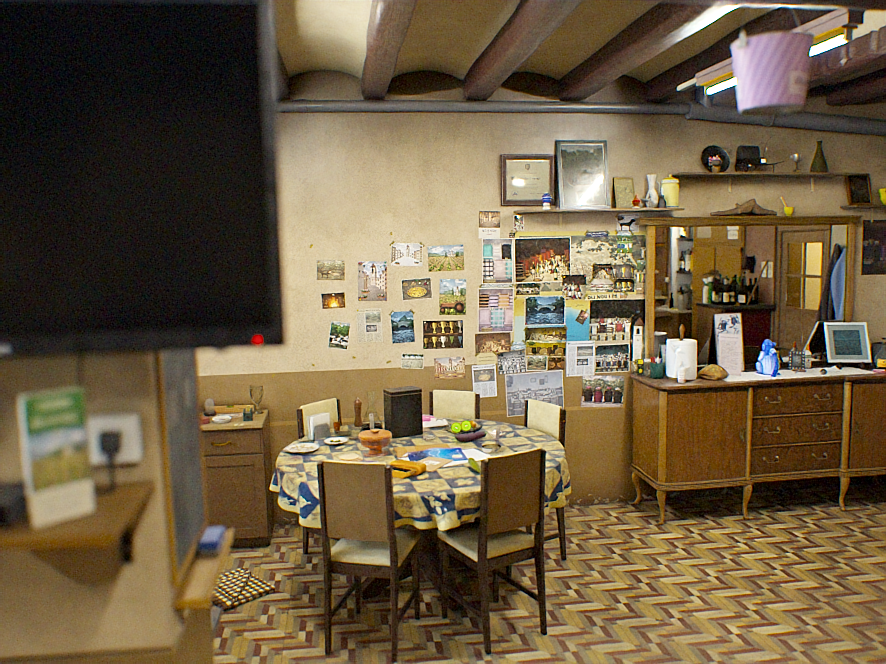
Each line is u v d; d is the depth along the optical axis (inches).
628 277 201.59
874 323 213.48
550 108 190.24
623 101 196.01
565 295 199.76
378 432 154.91
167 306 45.45
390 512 126.39
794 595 149.67
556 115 194.03
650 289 199.52
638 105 193.01
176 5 43.54
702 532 184.60
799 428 193.14
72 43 42.99
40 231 43.94
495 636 137.36
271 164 45.34
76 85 43.29
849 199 205.44
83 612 55.26
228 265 45.67
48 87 43.09
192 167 44.72
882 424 194.52
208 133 44.62
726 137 200.99
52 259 44.22
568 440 204.65
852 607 143.71
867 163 207.54
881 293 212.71
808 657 126.75
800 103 77.36
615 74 162.85
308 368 192.77
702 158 199.57
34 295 44.31
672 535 183.28
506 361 199.62
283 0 129.48
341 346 193.24
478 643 135.05
